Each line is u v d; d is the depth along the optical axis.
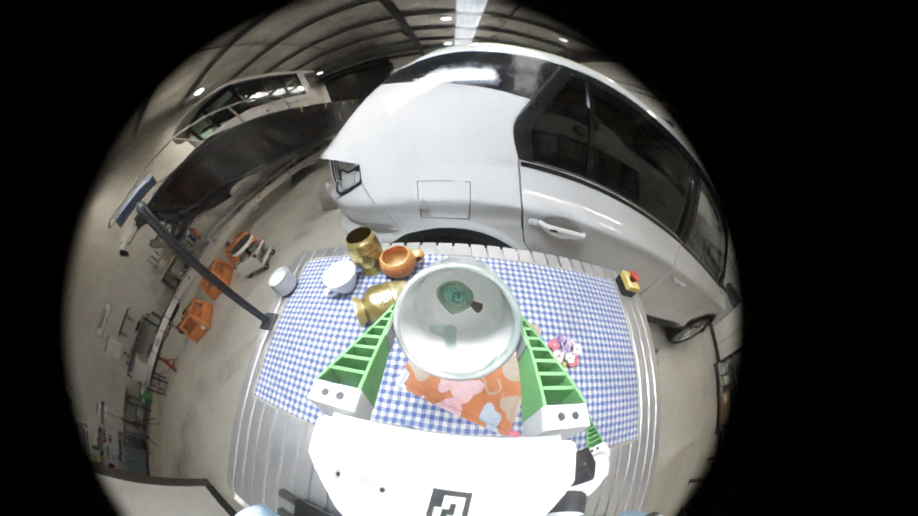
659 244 0.245
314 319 0.516
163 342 2.399
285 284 0.538
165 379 1.772
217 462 1.020
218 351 1.624
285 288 0.547
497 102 0.249
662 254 0.253
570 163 1.010
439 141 0.407
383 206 0.612
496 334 0.144
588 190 0.327
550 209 0.434
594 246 0.468
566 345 0.322
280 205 3.163
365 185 0.567
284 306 0.568
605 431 0.232
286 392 0.432
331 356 0.454
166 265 2.284
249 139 1.539
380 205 0.609
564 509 0.094
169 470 0.914
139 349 1.720
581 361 0.324
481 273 0.098
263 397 0.436
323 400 0.087
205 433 1.179
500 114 0.278
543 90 0.148
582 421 0.057
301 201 2.881
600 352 0.315
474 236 0.635
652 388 0.207
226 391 1.360
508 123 0.291
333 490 0.053
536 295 0.421
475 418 0.334
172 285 2.508
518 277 0.454
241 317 1.755
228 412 1.253
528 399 0.087
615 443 0.206
